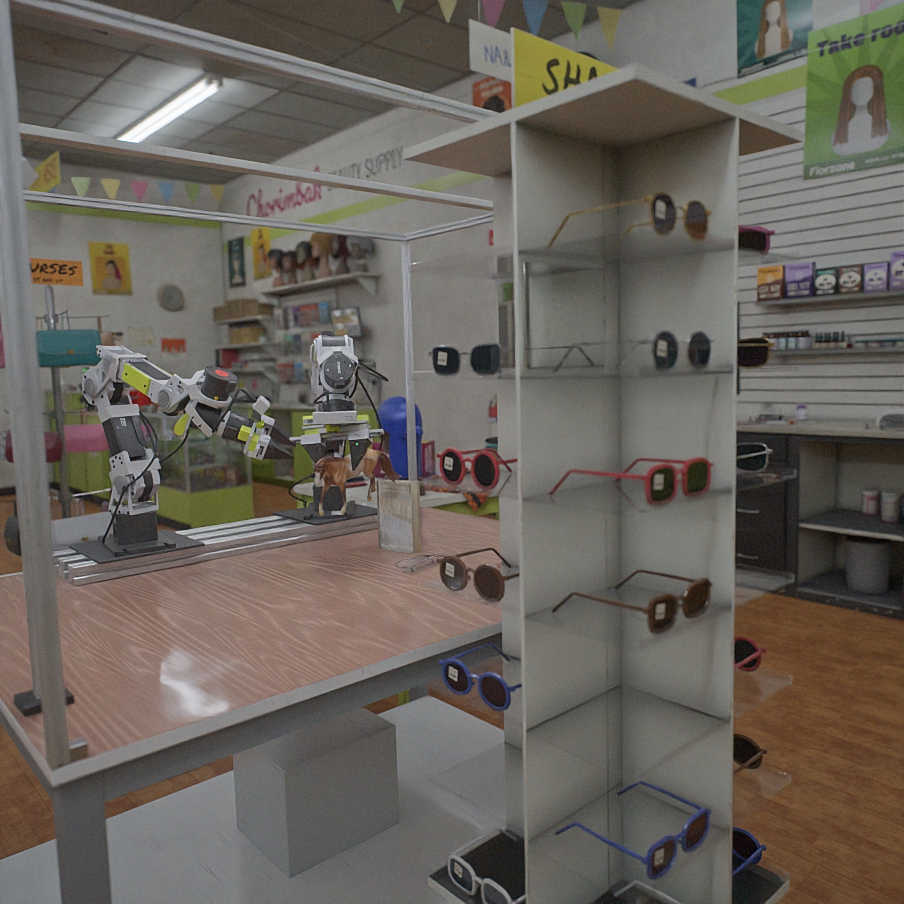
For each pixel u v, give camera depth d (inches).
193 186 349.19
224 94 259.66
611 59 207.91
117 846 66.77
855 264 166.74
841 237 168.24
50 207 334.24
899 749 97.67
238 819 68.50
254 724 40.09
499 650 47.12
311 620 52.39
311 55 229.30
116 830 69.12
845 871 74.83
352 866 63.22
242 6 197.62
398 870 62.56
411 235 90.42
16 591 61.52
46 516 32.65
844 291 163.86
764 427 160.57
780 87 175.12
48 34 211.03
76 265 122.47
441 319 268.63
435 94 260.88
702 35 188.02
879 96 160.02
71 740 36.03
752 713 108.69
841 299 167.27
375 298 296.03
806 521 160.27
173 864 64.11
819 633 139.39
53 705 33.43
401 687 46.42
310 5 197.54
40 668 33.31
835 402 172.23
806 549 164.58
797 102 172.68
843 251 168.19
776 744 99.79
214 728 38.22
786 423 168.59
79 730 37.03
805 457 161.70
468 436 263.54
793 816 84.03
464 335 260.61
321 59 232.55
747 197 183.17
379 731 67.06
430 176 266.39
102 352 66.97
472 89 247.61
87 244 345.09
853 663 125.38
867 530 150.50
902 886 72.50
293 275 328.01
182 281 374.65
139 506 69.00
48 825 86.17
